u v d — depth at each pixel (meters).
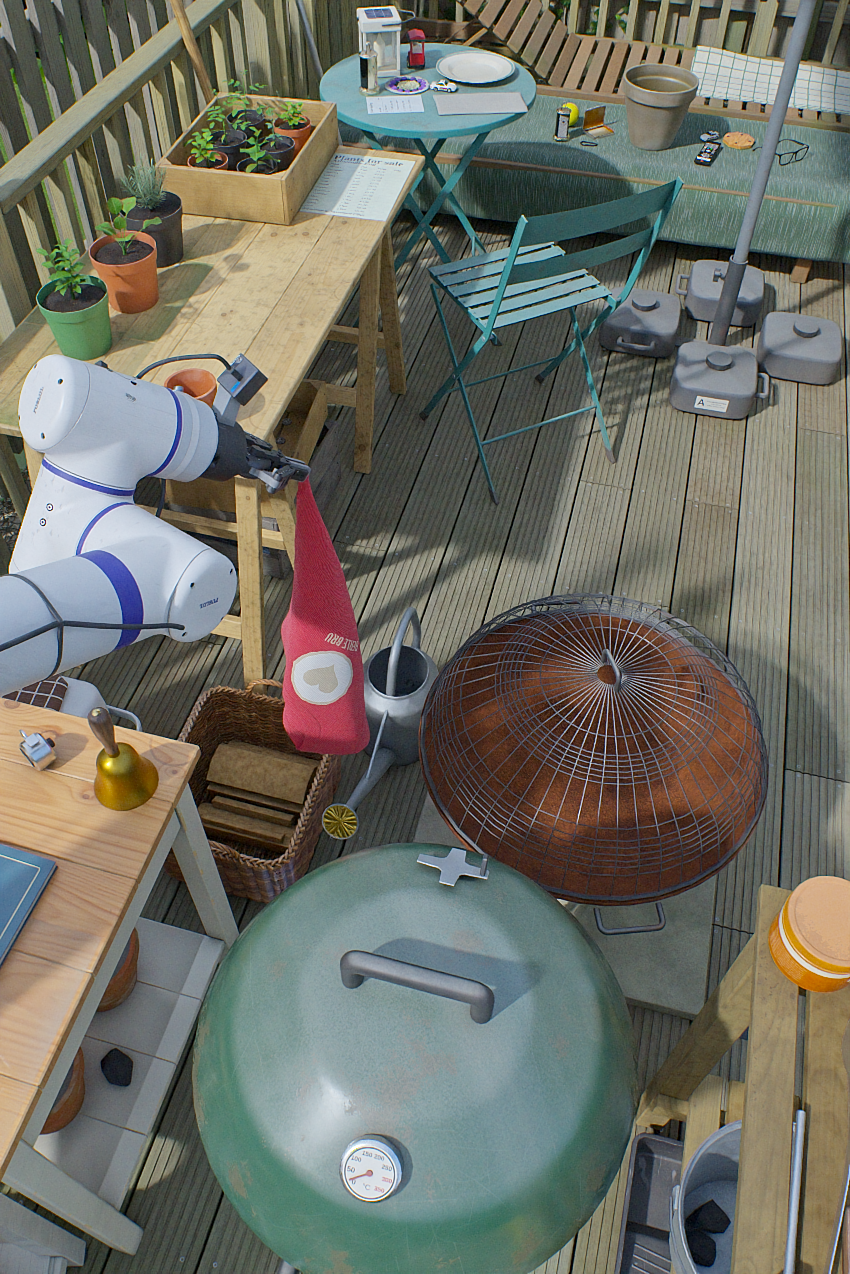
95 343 1.854
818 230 3.161
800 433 2.860
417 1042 0.939
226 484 2.286
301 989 0.982
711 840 1.542
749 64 3.729
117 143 2.311
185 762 1.315
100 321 1.830
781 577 2.504
